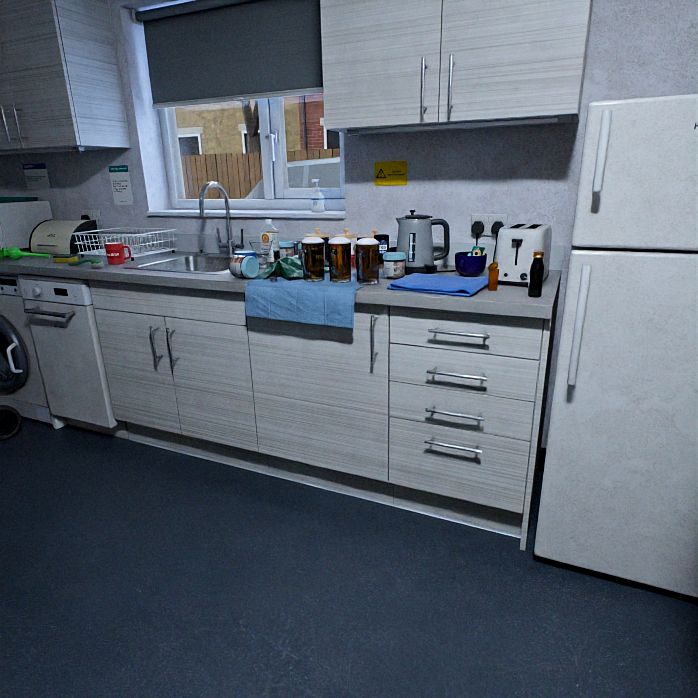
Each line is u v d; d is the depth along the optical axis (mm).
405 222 1926
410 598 1598
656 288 1316
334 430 1972
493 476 1750
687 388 1359
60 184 2991
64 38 2289
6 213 2792
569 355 1458
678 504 1461
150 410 2381
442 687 1318
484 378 1609
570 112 1553
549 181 1929
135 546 1850
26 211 2891
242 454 2312
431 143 2063
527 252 1676
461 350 1657
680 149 1207
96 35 2432
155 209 2815
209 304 2035
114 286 2226
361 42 1740
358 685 1327
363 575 1694
